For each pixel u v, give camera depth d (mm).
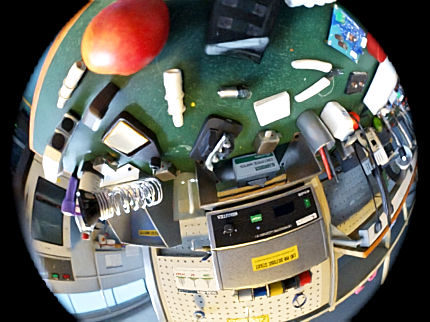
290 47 88
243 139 261
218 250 221
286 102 164
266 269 177
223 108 181
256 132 245
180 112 148
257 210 235
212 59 109
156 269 447
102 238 1269
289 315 192
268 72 127
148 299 1528
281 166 451
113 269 1310
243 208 245
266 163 303
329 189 438
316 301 179
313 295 207
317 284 230
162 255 525
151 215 286
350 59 62
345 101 155
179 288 381
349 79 97
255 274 178
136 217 432
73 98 78
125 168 267
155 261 468
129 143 177
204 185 321
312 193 212
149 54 56
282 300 254
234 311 281
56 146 66
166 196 386
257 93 160
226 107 180
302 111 196
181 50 92
